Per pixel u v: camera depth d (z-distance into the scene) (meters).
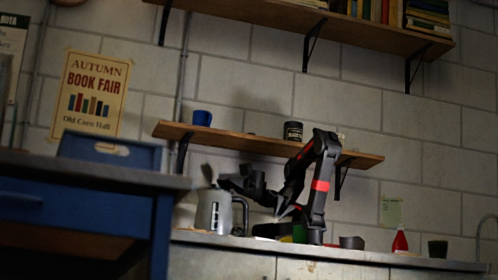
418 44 3.556
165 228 1.575
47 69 2.967
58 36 3.018
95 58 3.066
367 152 3.527
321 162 2.700
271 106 3.373
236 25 3.391
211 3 3.201
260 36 3.429
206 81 3.266
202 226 2.736
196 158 3.167
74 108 2.980
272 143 3.130
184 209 3.094
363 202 3.458
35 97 2.920
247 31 3.408
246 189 2.860
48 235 1.635
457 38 3.918
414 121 3.678
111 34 3.124
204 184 3.155
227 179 2.927
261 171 2.996
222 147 3.210
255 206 3.231
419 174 3.621
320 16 3.306
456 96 3.824
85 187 1.537
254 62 3.388
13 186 1.453
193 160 3.159
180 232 2.444
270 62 3.420
